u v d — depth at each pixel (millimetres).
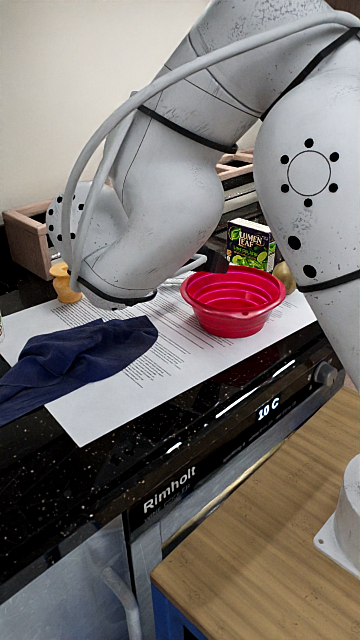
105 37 847
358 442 634
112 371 570
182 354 601
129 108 285
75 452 466
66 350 551
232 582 478
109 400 530
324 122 229
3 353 612
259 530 526
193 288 667
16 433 490
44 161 852
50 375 560
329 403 701
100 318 671
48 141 844
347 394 717
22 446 475
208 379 559
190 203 363
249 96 328
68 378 563
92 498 428
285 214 253
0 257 848
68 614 478
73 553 447
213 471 582
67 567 449
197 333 642
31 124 812
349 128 227
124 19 860
